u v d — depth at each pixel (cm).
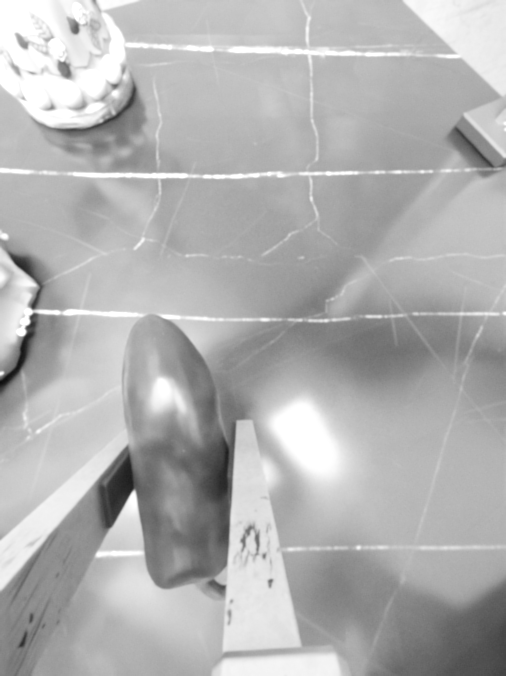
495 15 67.4
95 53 21.8
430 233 21.8
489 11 65.7
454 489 16.6
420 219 22.2
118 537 15.7
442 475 16.8
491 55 77.9
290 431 17.4
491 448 17.3
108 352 18.8
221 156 24.0
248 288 20.3
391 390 18.2
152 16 29.3
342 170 23.6
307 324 19.5
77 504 6.4
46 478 16.6
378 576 15.3
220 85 26.5
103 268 20.7
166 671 14.1
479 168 23.8
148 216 22.1
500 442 17.4
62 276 20.5
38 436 17.2
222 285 20.4
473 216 22.3
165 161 23.7
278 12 29.7
